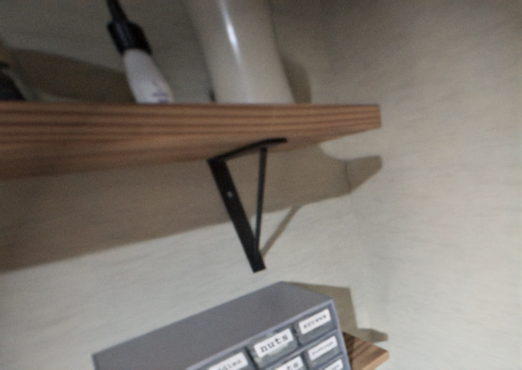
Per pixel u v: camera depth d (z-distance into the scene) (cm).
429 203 41.9
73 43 25.4
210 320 36.9
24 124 14.5
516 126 30.2
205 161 35.1
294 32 36.9
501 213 35.8
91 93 27.1
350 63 39.1
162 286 36.6
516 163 31.9
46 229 28.1
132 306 35.2
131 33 20.4
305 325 36.9
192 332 34.5
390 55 35.1
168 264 36.3
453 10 28.8
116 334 35.1
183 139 19.3
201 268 39.1
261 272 45.4
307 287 52.7
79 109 15.5
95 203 29.8
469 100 31.9
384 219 49.4
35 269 28.6
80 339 32.9
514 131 30.5
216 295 41.8
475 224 38.8
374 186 47.2
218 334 33.1
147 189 32.3
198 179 35.3
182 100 31.7
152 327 37.5
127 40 20.4
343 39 38.0
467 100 32.0
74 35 25.3
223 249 40.2
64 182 27.9
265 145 25.7
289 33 36.5
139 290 35.1
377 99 39.1
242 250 42.1
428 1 29.8
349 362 49.9
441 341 55.6
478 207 37.3
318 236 50.4
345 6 35.7
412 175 41.4
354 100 41.6
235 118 20.6
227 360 31.0
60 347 31.9
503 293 41.3
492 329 45.9
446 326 52.6
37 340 30.5
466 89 31.5
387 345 69.6
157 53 29.1
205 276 39.8
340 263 56.2
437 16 29.9
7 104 13.9
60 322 31.2
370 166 45.7
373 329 70.2
